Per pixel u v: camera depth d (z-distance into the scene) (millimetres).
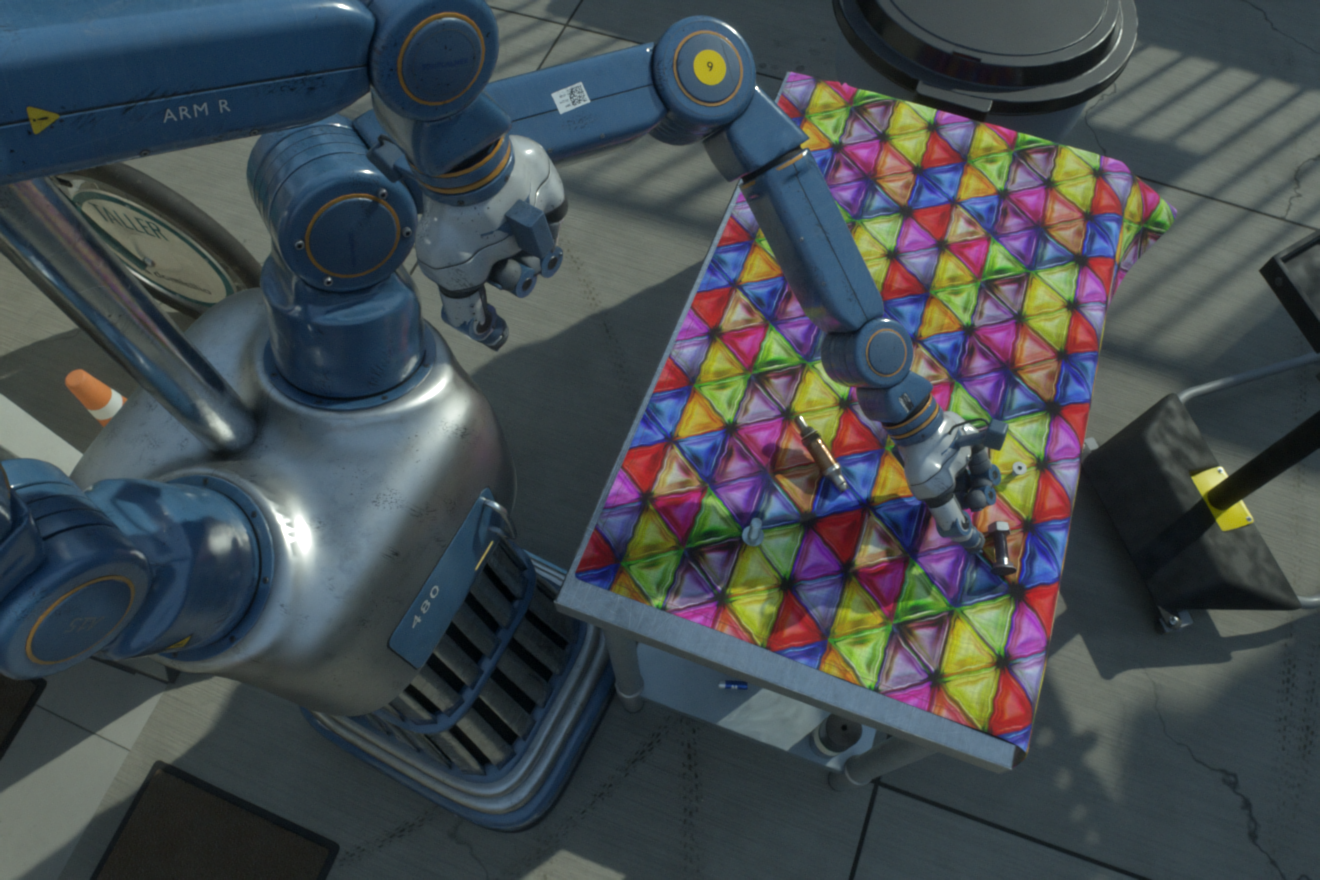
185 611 637
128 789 1635
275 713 1699
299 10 356
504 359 2052
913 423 869
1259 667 1722
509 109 708
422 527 795
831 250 818
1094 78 1485
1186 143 2347
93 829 1602
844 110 1248
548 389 2016
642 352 2058
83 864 1575
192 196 2284
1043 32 1485
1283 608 1676
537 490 1906
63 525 544
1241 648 1739
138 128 344
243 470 753
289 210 638
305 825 1609
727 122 765
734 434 1023
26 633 522
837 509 981
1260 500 1882
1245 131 2369
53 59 307
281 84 371
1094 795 1621
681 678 1511
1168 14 2584
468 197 492
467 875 1571
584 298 2127
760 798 1628
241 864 1573
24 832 1598
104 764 1655
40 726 1686
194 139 363
